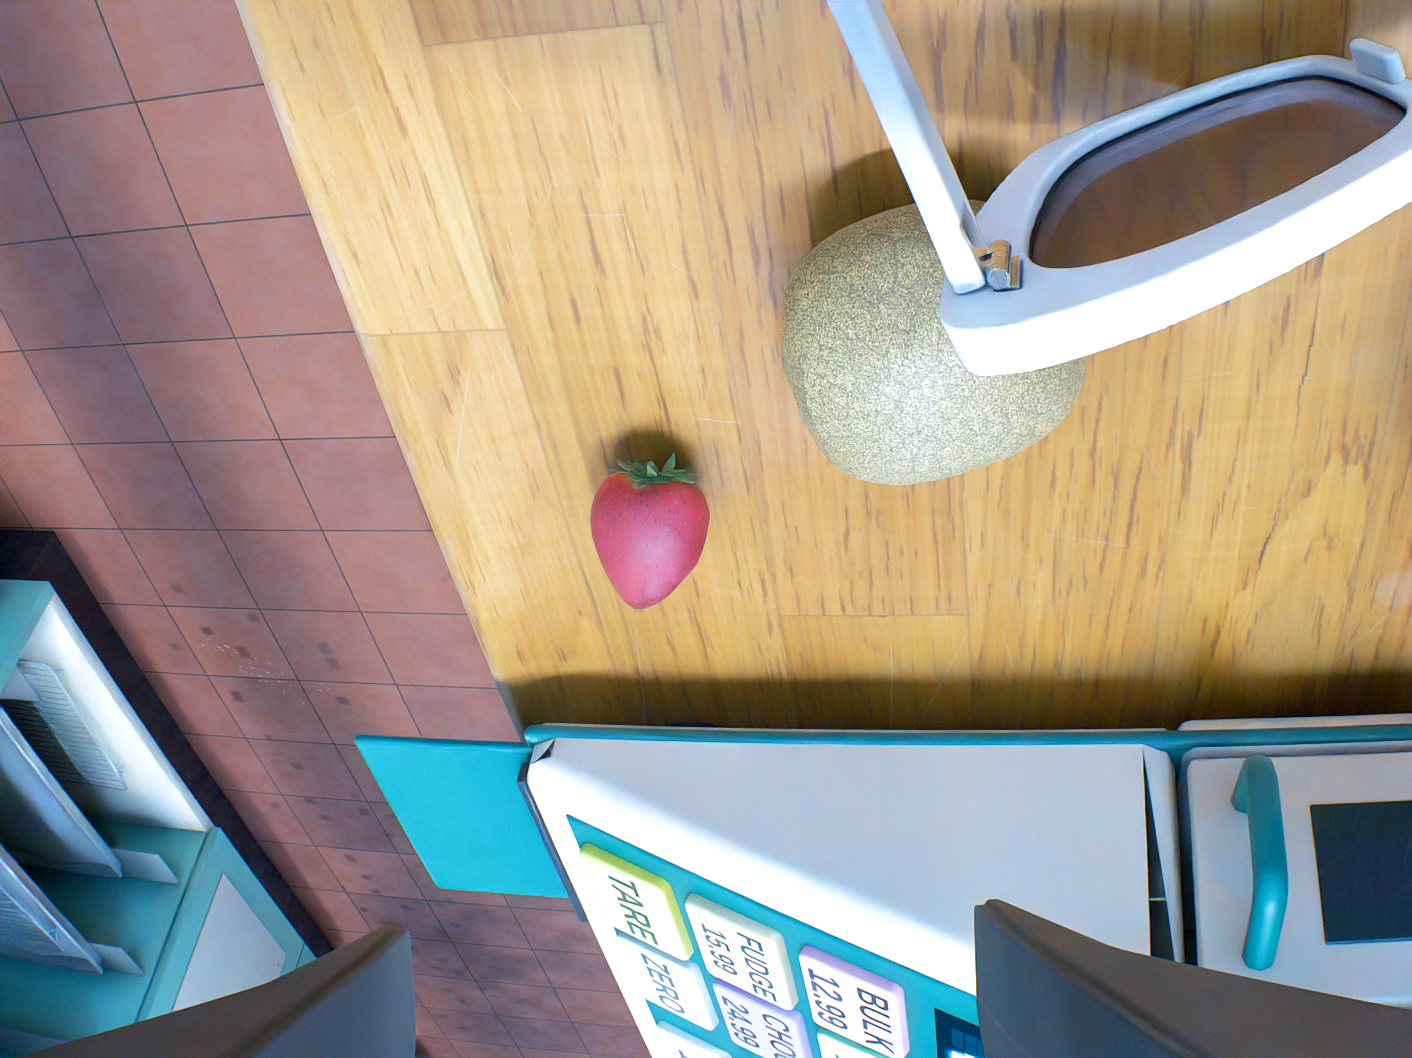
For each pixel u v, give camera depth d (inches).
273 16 9.40
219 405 64.76
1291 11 8.30
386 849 90.49
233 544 71.48
